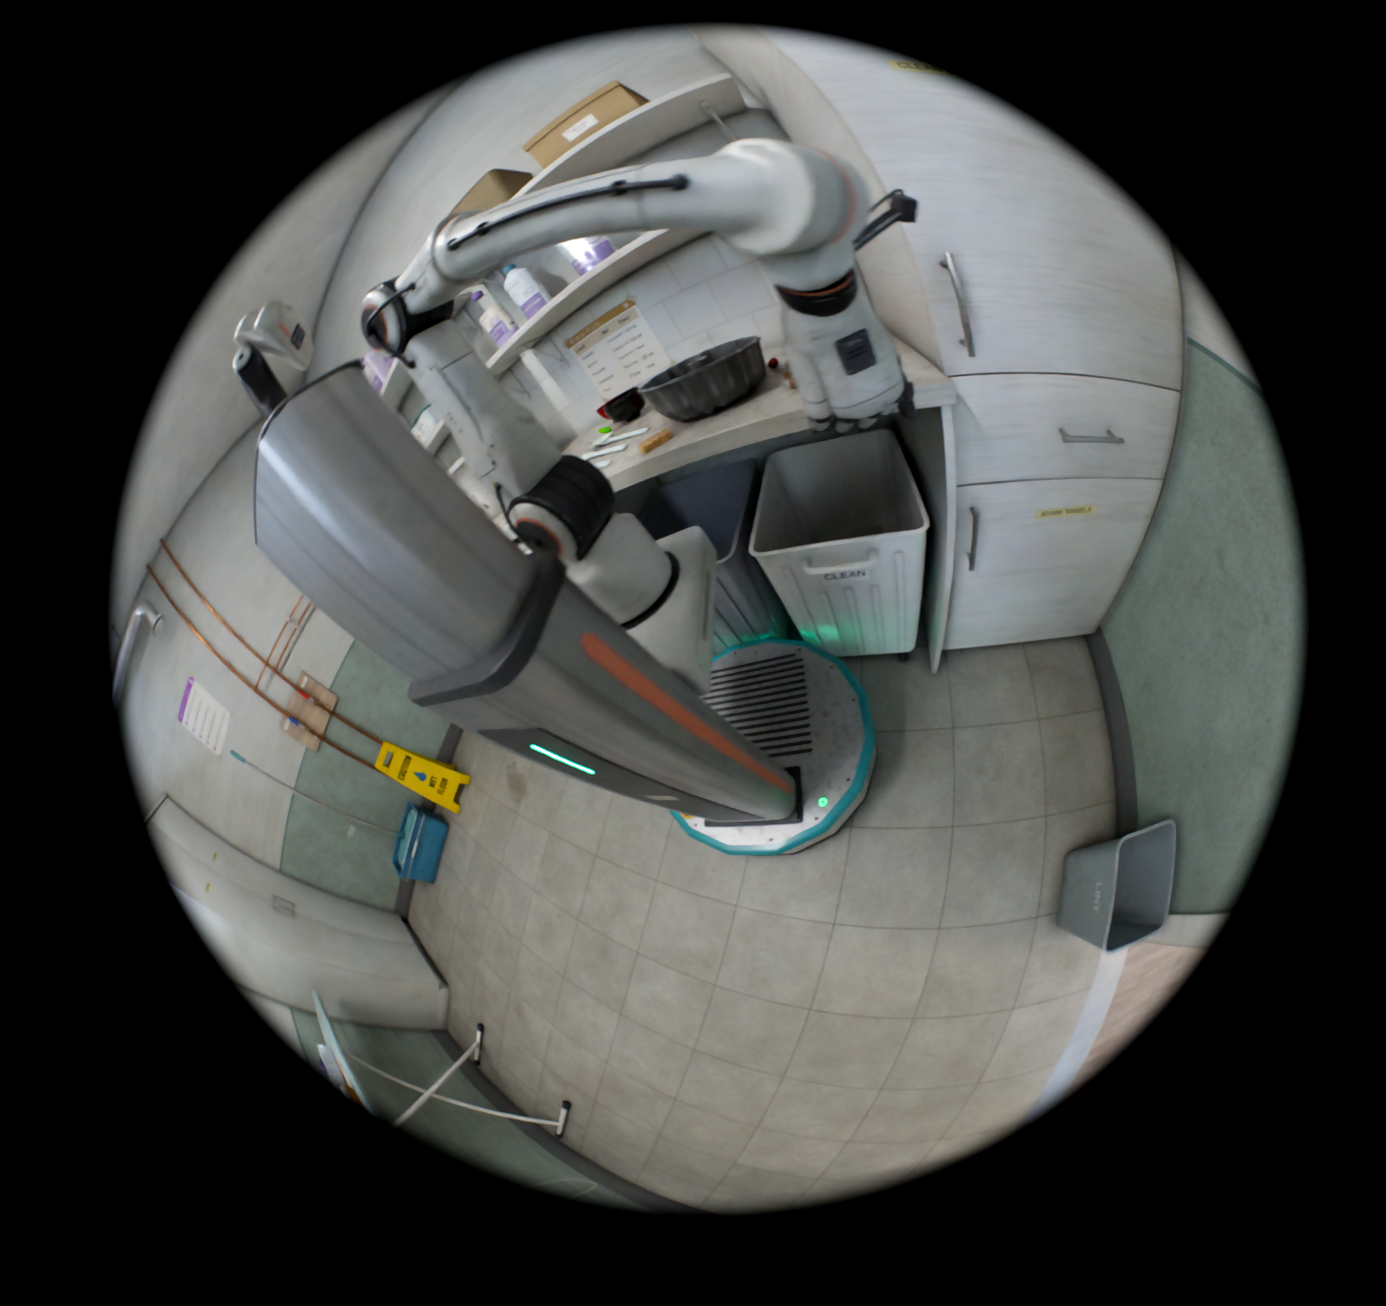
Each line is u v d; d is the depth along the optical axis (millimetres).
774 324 749
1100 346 165
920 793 790
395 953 725
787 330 214
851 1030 408
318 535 113
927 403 360
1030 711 730
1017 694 782
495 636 204
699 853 969
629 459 613
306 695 1025
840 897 711
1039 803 572
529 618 209
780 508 1042
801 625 987
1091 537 442
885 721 970
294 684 993
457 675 217
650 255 565
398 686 1667
